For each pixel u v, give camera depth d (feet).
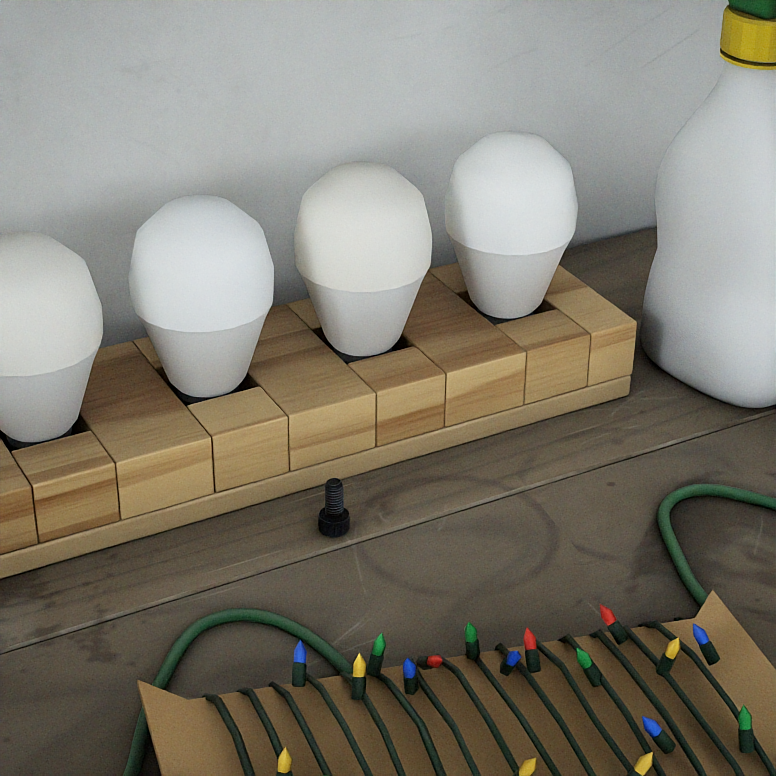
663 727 1.860
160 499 2.221
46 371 2.107
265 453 2.271
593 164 2.970
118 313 2.641
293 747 1.806
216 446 2.225
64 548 2.183
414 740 1.824
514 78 2.800
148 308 2.210
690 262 2.494
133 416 2.257
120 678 1.999
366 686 1.900
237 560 2.201
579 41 2.830
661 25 2.899
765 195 2.350
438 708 1.840
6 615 2.099
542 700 1.856
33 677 2.000
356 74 2.649
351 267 2.283
